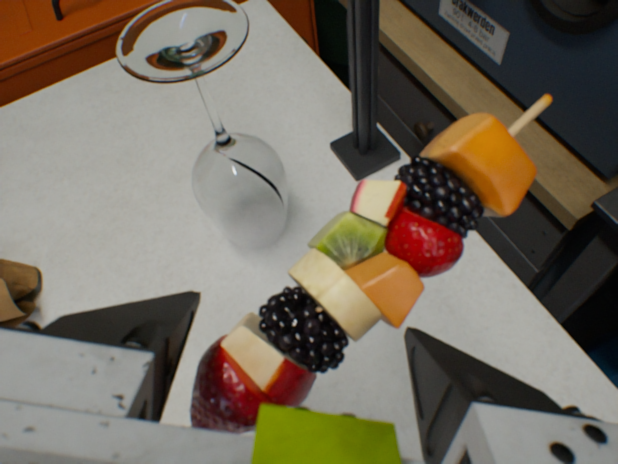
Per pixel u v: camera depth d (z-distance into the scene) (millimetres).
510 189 159
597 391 387
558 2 549
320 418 93
